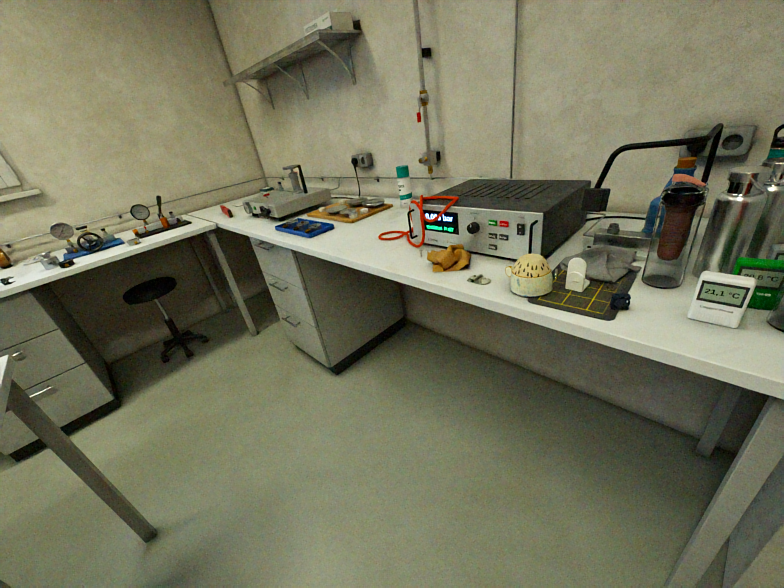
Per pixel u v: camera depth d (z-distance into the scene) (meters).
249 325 2.523
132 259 2.492
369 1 1.504
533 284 0.766
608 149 1.118
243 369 2.219
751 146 0.892
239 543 1.262
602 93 1.064
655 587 0.970
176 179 2.558
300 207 1.913
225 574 1.179
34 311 1.686
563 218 0.958
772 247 0.638
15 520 1.503
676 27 0.893
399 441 1.540
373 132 1.839
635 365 1.377
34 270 1.813
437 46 1.375
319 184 2.446
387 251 1.203
